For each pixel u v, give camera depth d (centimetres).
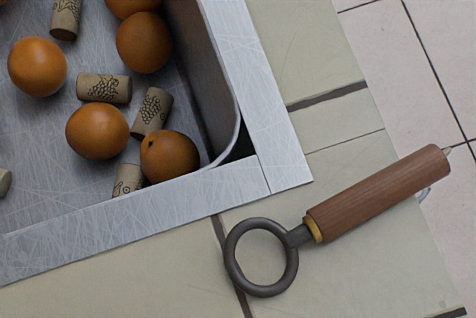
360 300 44.5
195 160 61.5
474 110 144.2
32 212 63.9
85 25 69.2
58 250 45.3
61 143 65.8
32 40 63.6
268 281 44.8
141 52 63.5
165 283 44.9
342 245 45.5
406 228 45.7
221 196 46.3
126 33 63.5
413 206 46.2
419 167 44.7
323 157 47.2
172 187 46.5
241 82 48.6
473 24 149.7
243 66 48.9
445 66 147.1
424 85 145.9
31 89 63.6
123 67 67.9
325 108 48.2
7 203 64.2
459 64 147.2
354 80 48.7
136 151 65.5
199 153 65.4
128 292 44.7
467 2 151.2
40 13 69.6
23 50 63.0
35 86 63.3
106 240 45.5
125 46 63.7
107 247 45.4
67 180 64.7
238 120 47.8
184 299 44.6
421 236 45.6
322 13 50.2
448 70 146.8
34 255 45.3
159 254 45.4
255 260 45.2
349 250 45.4
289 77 48.9
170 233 45.8
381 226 45.8
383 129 47.8
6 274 44.9
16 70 62.9
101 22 69.3
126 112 66.6
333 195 46.4
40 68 62.7
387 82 146.2
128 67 67.9
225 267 44.2
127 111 66.6
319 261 45.2
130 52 63.7
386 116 144.1
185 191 46.4
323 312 44.3
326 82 48.7
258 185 46.4
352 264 45.1
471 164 141.0
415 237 45.6
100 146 61.2
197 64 59.0
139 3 65.3
